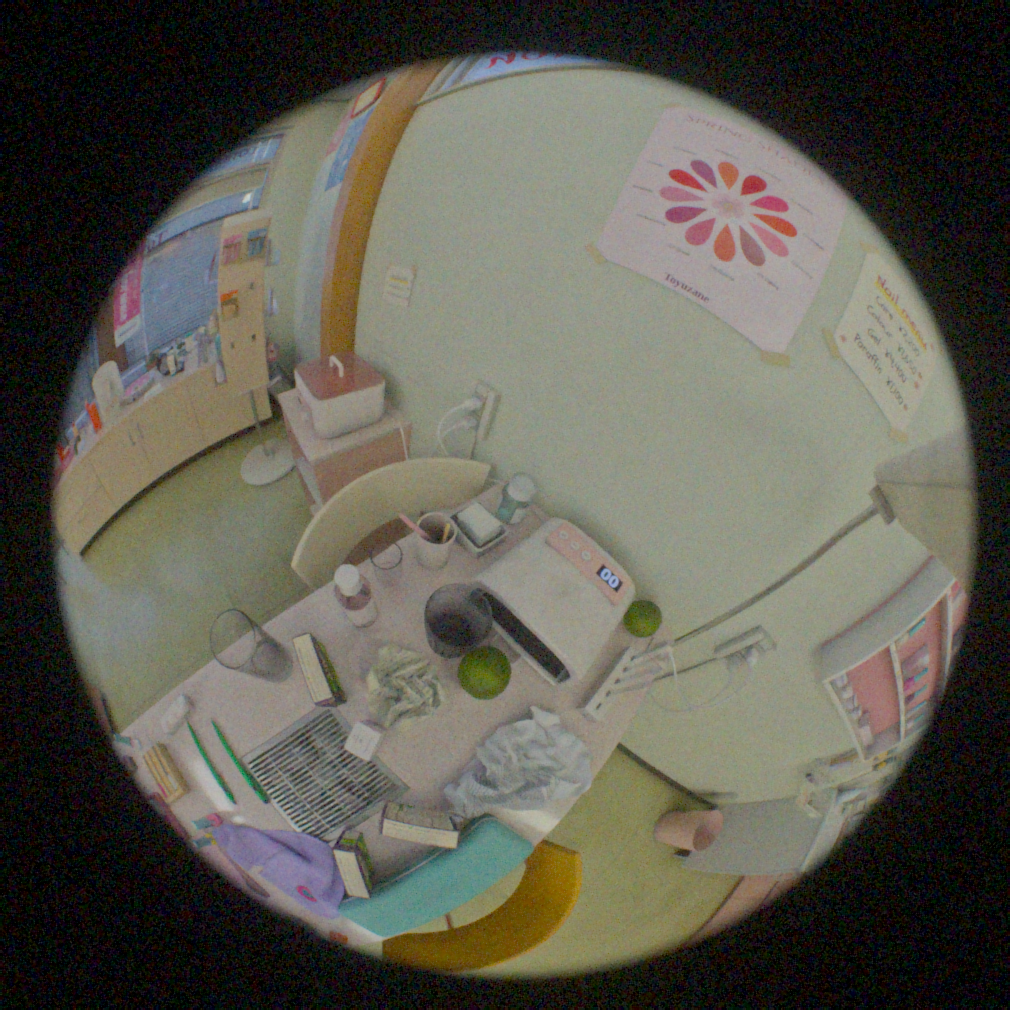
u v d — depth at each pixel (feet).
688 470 1.232
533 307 1.330
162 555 2.138
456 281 1.524
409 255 1.619
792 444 0.817
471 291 1.503
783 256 0.418
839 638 0.775
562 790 0.894
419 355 2.113
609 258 0.936
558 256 1.075
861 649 0.554
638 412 1.276
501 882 1.367
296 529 3.622
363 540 3.289
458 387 2.000
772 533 1.027
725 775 1.836
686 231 0.640
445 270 1.521
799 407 0.729
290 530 3.570
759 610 1.194
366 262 1.963
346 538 1.567
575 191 0.776
